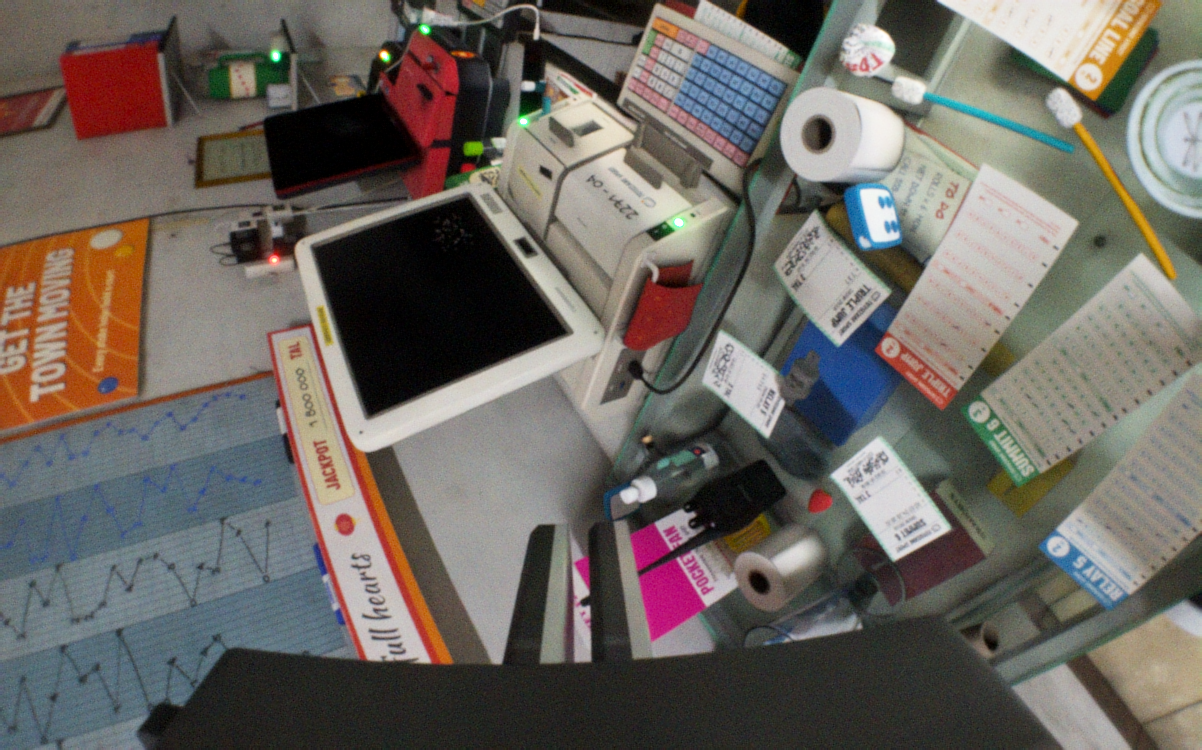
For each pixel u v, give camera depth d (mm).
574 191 618
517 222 706
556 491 891
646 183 601
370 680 50
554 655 70
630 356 674
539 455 933
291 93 1552
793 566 512
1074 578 328
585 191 607
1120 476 294
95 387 709
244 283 1007
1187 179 220
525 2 1494
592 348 586
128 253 937
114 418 696
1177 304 243
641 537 643
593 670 53
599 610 82
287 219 1131
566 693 50
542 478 901
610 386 702
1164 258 245
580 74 918
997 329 358
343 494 708
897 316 428
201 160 1259
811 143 383
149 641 511
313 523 663
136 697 459
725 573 603
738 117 600
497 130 1001
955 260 375
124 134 1277
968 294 372
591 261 633
